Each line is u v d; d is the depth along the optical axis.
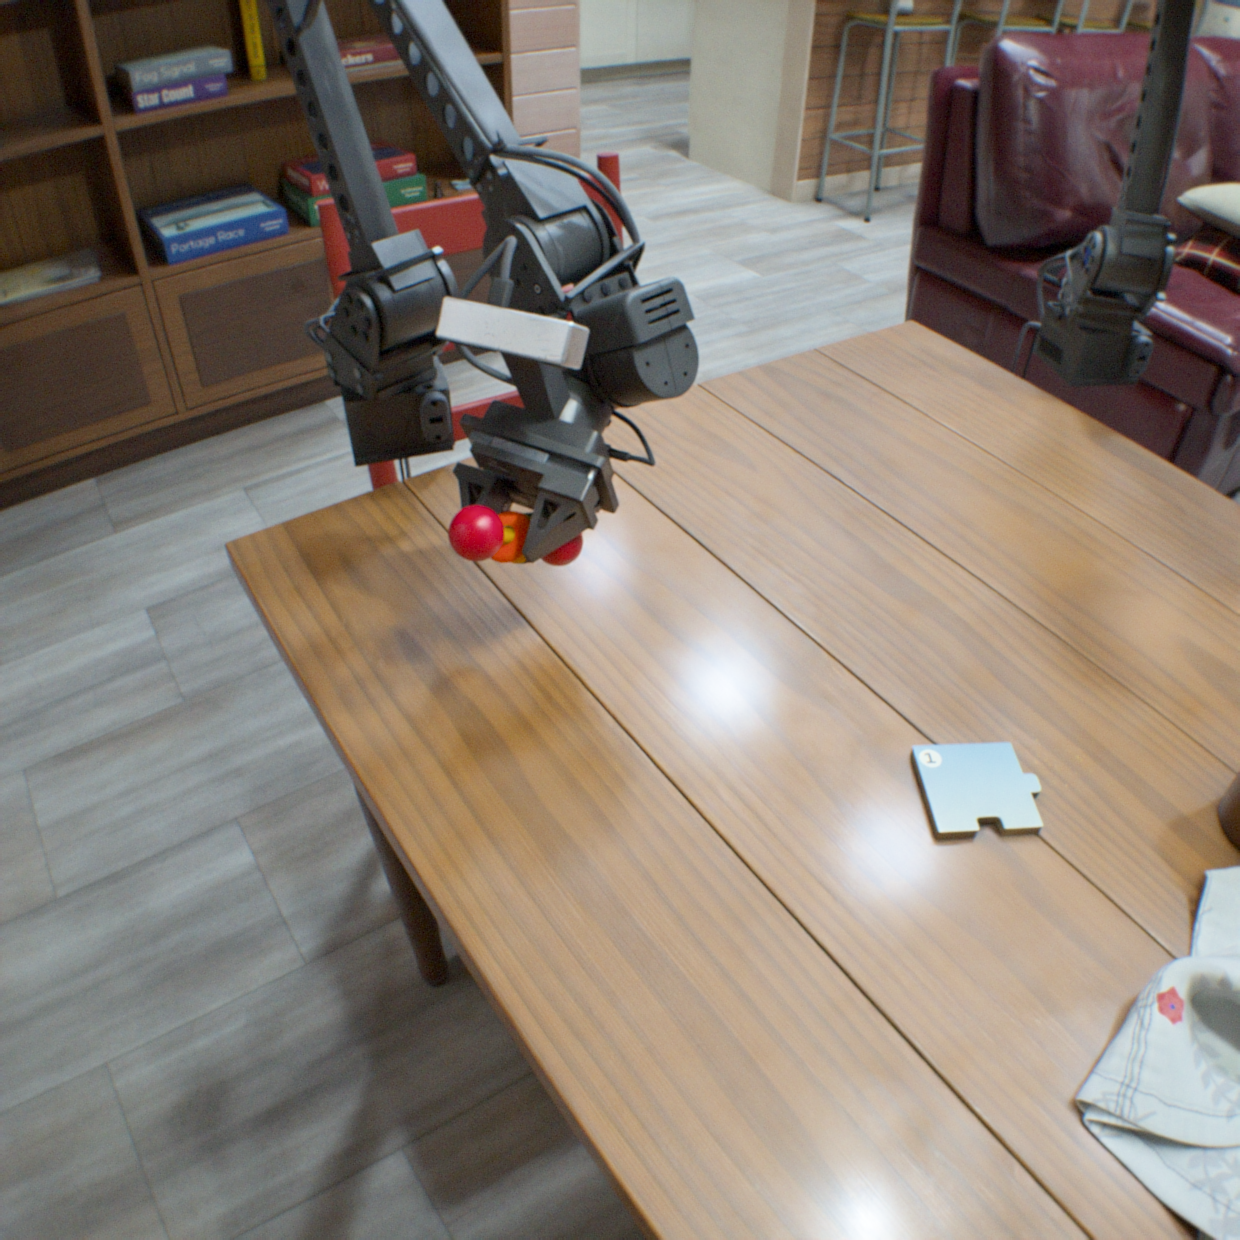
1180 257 2.091
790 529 0.826
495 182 0.615
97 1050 1.186
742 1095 0.474
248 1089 1.165
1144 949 0.533
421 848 0.581
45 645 1.758
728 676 0.695
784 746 0.647
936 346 1.103
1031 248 2.049
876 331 1.125
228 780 1.536
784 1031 0.500
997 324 2.155
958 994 0.515
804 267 3.172
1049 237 1.998
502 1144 1.132
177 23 1.920
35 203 1.978
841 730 0.659
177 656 1.745
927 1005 0.510
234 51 2.033
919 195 2.201
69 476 2.145
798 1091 0.475
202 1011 1.241
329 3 2.085
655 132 4.451
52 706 1.643
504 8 2.045
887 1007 0.510
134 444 2.200
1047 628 0.742
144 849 1.430
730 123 3.796
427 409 0.858
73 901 1.354
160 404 2.164
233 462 2.229
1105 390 1.989
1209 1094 0.455
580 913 0.551
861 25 3.334
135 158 2.054
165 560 1.954
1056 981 0.519
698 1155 0.451
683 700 0.677
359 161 0.740
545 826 0.596
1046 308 1.062
